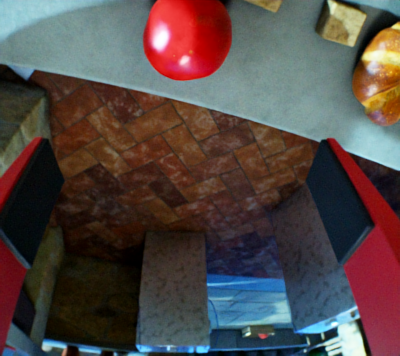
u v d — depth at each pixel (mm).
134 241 2118
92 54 204
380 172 1641
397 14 179
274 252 2344
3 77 1063
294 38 201
